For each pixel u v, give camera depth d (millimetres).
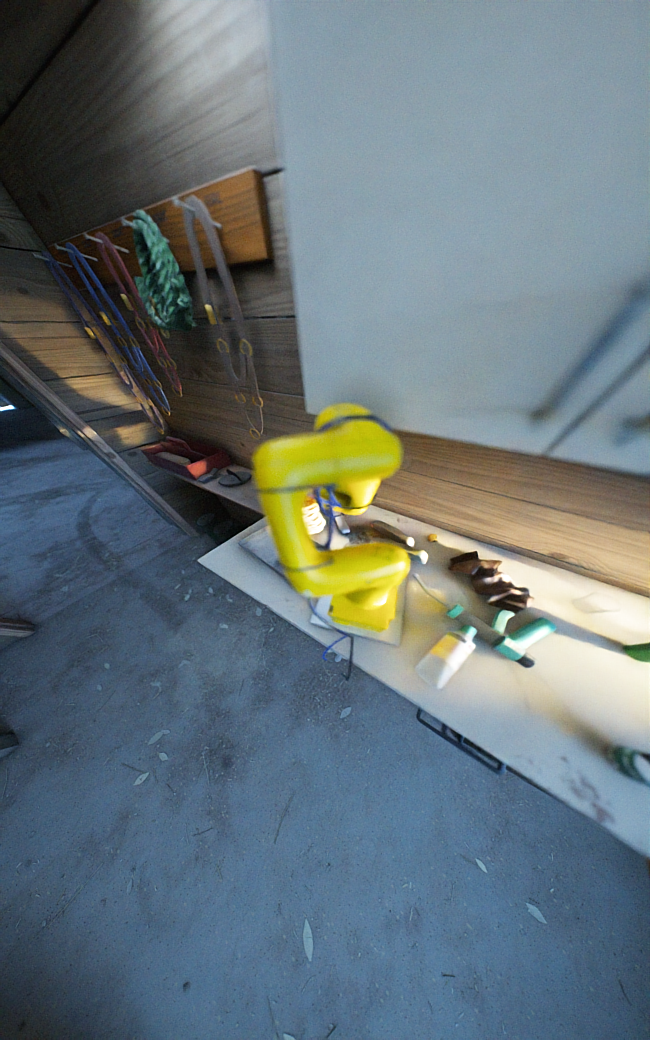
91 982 577
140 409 1069
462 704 383
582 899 654
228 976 581
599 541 493
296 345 513
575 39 116
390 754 877
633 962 590
